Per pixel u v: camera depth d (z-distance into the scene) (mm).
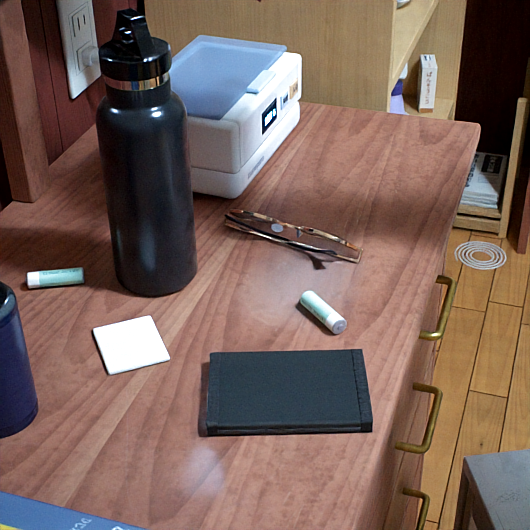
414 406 1116
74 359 758
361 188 975
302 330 784
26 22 965
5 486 649
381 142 1059
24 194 956
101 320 800
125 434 688
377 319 794
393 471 1007
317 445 675
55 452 674
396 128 1087
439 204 946
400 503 1151
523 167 2556
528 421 1757
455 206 948
